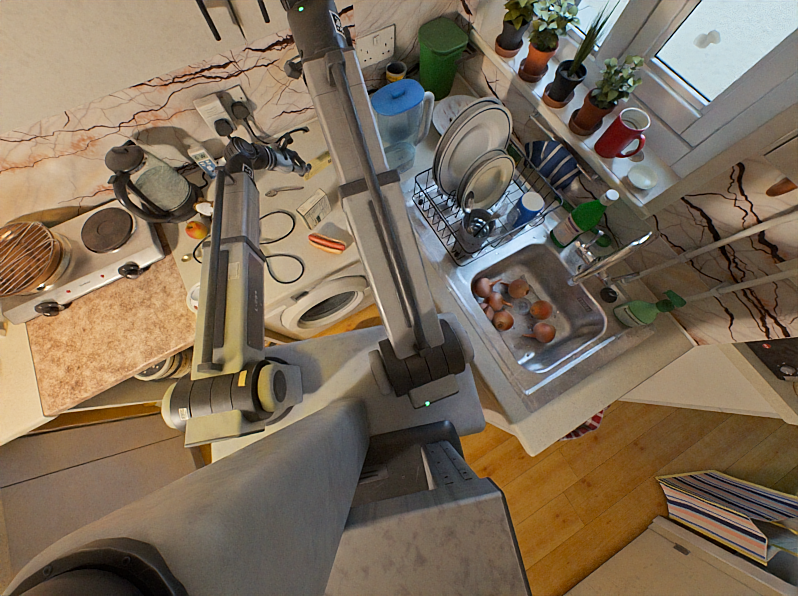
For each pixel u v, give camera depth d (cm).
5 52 37.5
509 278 100.7
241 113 84.6
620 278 74.8
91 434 101.4
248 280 49.0
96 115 70.7
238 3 44.7
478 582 26.6
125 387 105.1
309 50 32.0
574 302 89.4
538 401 73.8
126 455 109.2
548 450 152.3
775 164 35.1
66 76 42.1
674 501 141.3
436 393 43.2
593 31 65.2
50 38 38.4
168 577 8.3
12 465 78.7
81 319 81.2
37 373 76.9
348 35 42.9
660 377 104.4
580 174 83.7
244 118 86.7
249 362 43.9
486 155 73.1
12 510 74.4
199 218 90.4
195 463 146.0
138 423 120.8
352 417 40.2
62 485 86.6
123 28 40.9
